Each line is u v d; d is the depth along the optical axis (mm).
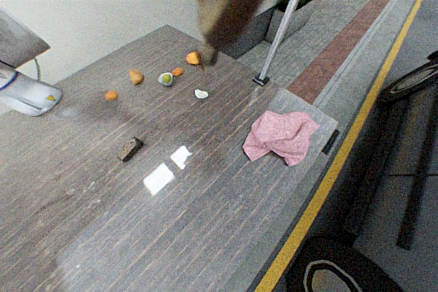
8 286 231
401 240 515
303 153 295
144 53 537
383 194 714
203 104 397
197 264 238
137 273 235
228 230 260
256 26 1587
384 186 740
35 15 444
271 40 1903
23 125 405
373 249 580
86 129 383
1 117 428
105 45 664
